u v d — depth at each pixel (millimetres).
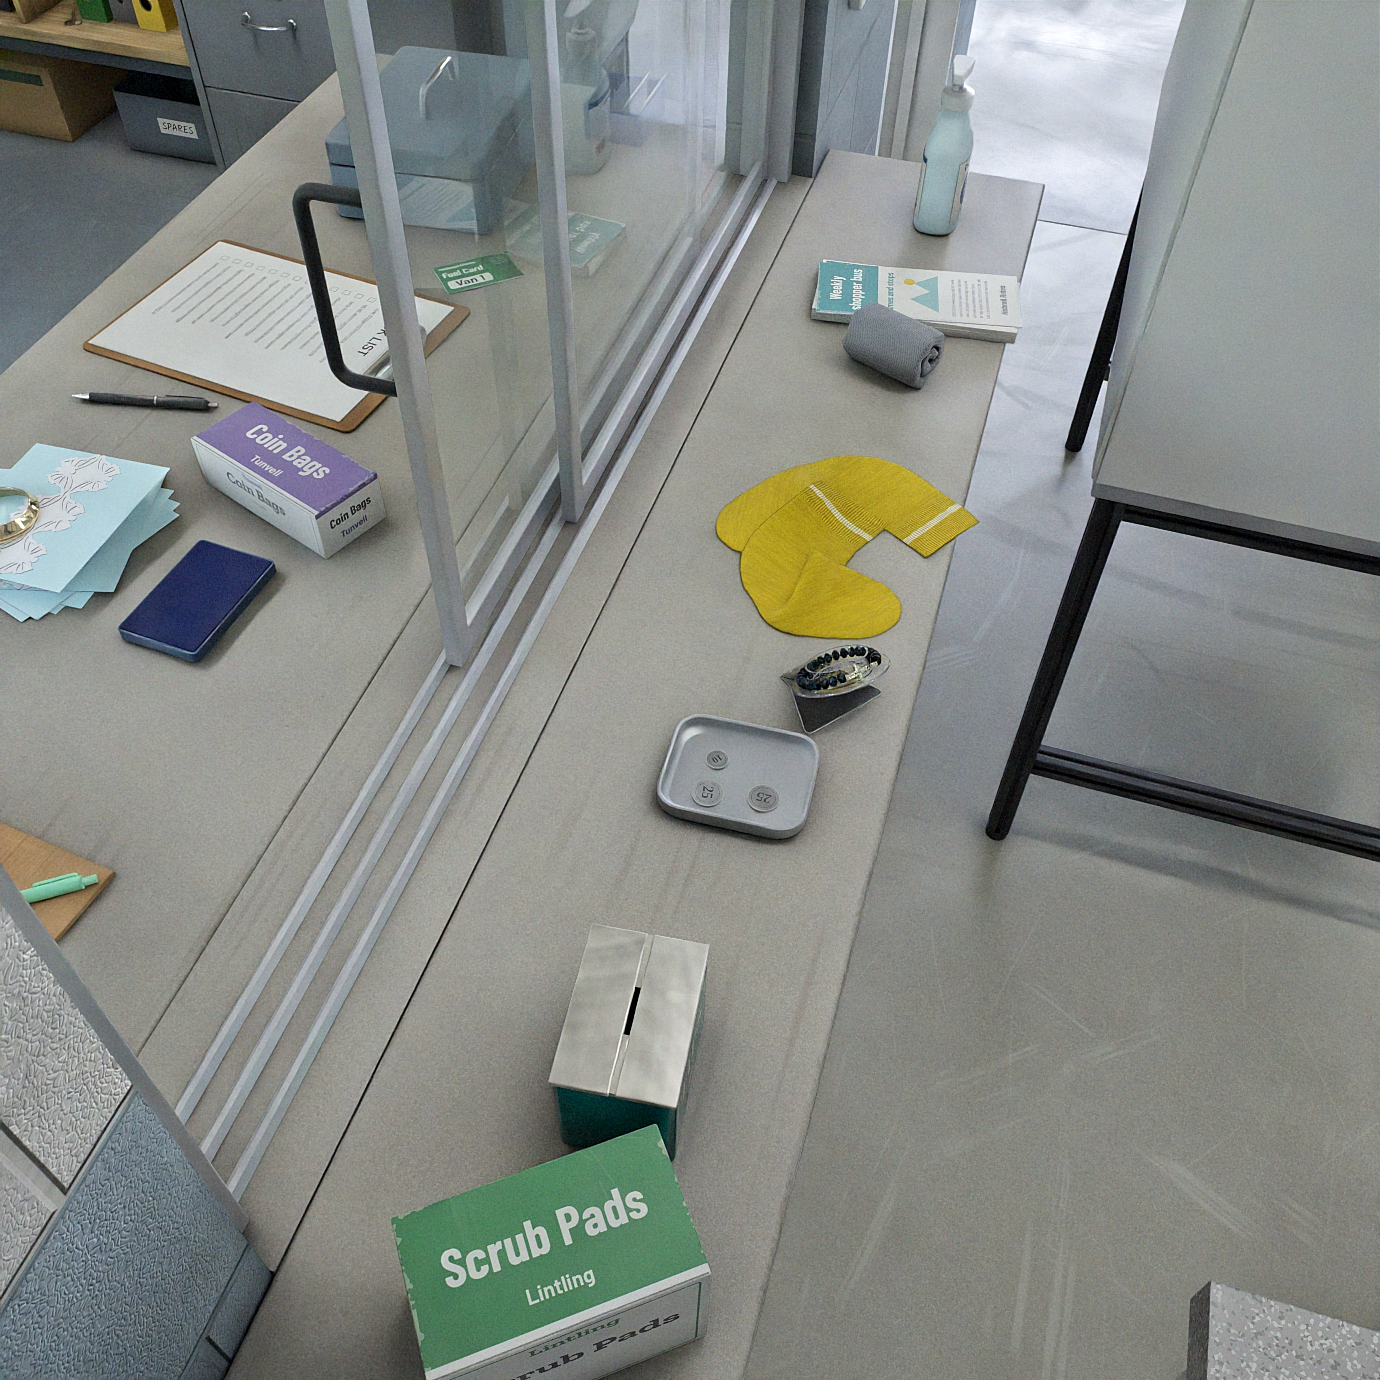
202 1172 671
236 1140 774
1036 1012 1878
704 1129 783
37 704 992
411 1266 624
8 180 3376
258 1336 704
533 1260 627
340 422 1218
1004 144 3595
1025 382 2875
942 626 2381
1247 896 2013
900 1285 1630
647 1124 726
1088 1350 1585
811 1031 826
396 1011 830
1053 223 3322
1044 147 3587
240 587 1060
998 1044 1845
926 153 1400
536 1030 824
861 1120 1769
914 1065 1822
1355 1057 1841
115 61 3212
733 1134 782
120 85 3402
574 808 937
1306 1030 1867
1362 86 1123
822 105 1497
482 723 980
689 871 903
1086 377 2583
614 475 1171
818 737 983
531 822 928
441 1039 818
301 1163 766
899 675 1026
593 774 957
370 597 1072
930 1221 1682
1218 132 1186
